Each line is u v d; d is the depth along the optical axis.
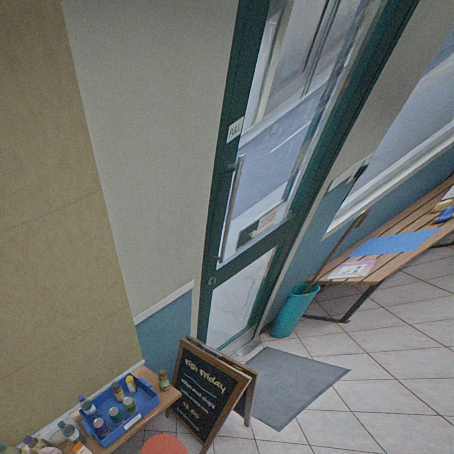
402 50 1.100
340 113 1.102
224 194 0.926
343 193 1.469
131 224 0.751
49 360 0.840
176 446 1.123
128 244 0.782
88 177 0.609
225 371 0.960
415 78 1.247
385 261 1.685
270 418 1.514
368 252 1.815
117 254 0.777
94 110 0.574
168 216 0.820
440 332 1.676
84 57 0.536
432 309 1.820
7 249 0.584
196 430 1.388
